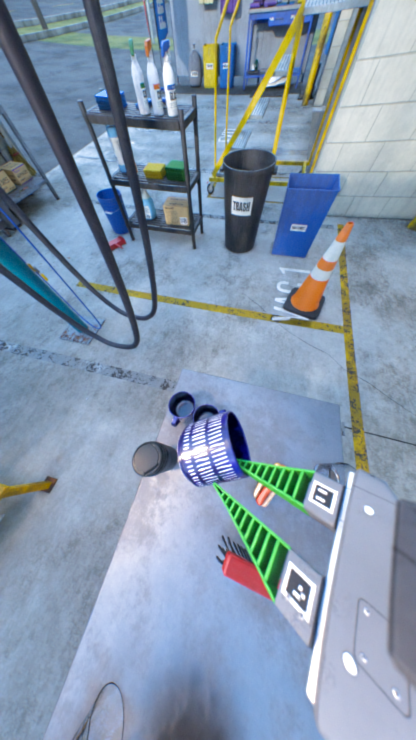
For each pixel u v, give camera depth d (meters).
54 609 0.995
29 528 1.141
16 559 1.085
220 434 0.220
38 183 2.789
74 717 0.388
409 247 2.228
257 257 2.263
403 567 0.059
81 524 1.136
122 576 0.461
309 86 4.585
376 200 2.399
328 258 1.433
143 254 2.360
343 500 0.156
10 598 1.022
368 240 2.326
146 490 0.536
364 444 1.285
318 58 4.333
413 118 1.918
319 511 0.153
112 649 0.417
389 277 2.019
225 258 2.275
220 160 2.659
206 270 2.184
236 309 1.887
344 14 3.941
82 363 1.648
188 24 5.473
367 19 1.795
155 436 1.346
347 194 2.407
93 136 1.751
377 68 1.768
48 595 1.017
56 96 5.690
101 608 0.441
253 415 0.623
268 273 2.124
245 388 0.668
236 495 0.524
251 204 1.863
